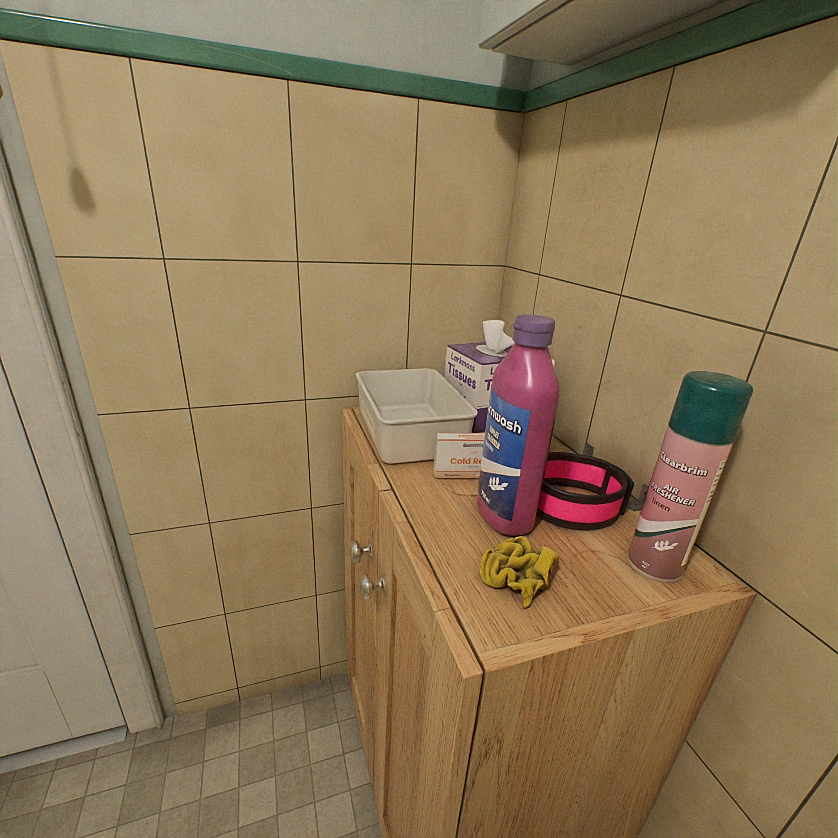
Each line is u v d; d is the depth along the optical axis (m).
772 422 0.442
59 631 0.914
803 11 0.383
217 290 0.741
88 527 0.824
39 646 0.913
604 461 0.604
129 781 0.972
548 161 0.730
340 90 0.683
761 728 0.479
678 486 0.433
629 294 0.596
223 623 1.024
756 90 0.429
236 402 0.827
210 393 0.805
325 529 1.007
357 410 0.835
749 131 0.438
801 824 0.450
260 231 0.726
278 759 1.026
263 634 1.075
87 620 0.923
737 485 0.481
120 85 0.603
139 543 0.880
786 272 0.418
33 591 0.862
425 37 0.696
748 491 0.470
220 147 0.665
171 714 1.097
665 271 0.541
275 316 0.787
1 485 0.767
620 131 0.586
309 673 1.180
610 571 0.486
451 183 0.789
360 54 0.679
